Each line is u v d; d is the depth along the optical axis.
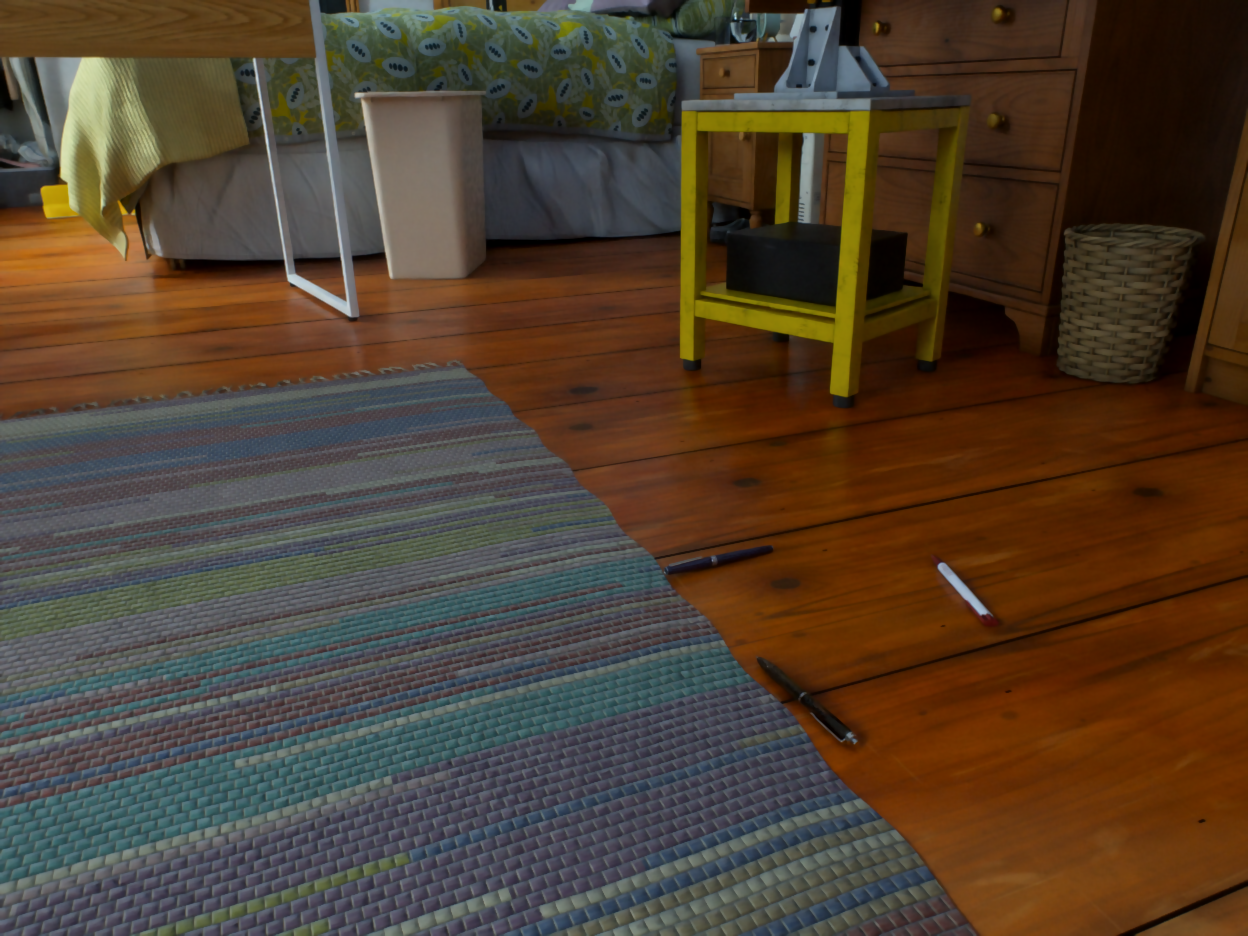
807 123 1.397
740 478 1.236
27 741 0.745
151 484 1.241
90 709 0.783
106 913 0.585
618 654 0.845
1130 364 1.575
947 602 0.930
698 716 0.759
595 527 1.097
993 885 0.599
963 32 1.825
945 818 0.655
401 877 0.608
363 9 5.000
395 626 0.897
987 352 1.797
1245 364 1.446
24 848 0.638
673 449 1.340
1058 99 1.638
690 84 3.218
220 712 0.775
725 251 2.988
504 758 0.715
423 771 0.703
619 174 3.224
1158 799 0.668
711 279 2.546
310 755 0.722
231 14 1.813
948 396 1.546
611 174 3.196
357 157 2.900
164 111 2.578
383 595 0.953
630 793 0.676
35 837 0.647
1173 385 1.580
